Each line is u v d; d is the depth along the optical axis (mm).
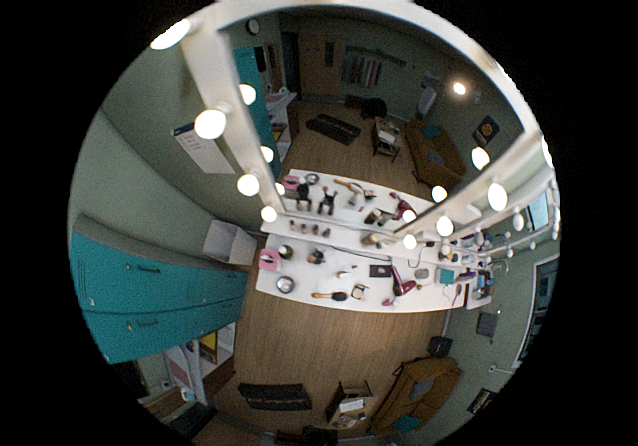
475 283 714
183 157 425
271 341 1350
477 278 725
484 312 653
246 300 1508
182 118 228
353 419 574
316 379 1163
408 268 880
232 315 1191
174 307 482
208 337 913
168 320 408
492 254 639
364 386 1079
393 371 1132
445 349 949
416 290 826
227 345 1192
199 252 1177
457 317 1099
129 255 232
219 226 1358
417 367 884
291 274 880
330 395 1044
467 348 614
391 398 782
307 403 893
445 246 583
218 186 676
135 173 347
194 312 654
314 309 1494
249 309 1474
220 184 651
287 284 848
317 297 821
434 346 1083
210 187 701
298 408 854
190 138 319
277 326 1419
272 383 1113
